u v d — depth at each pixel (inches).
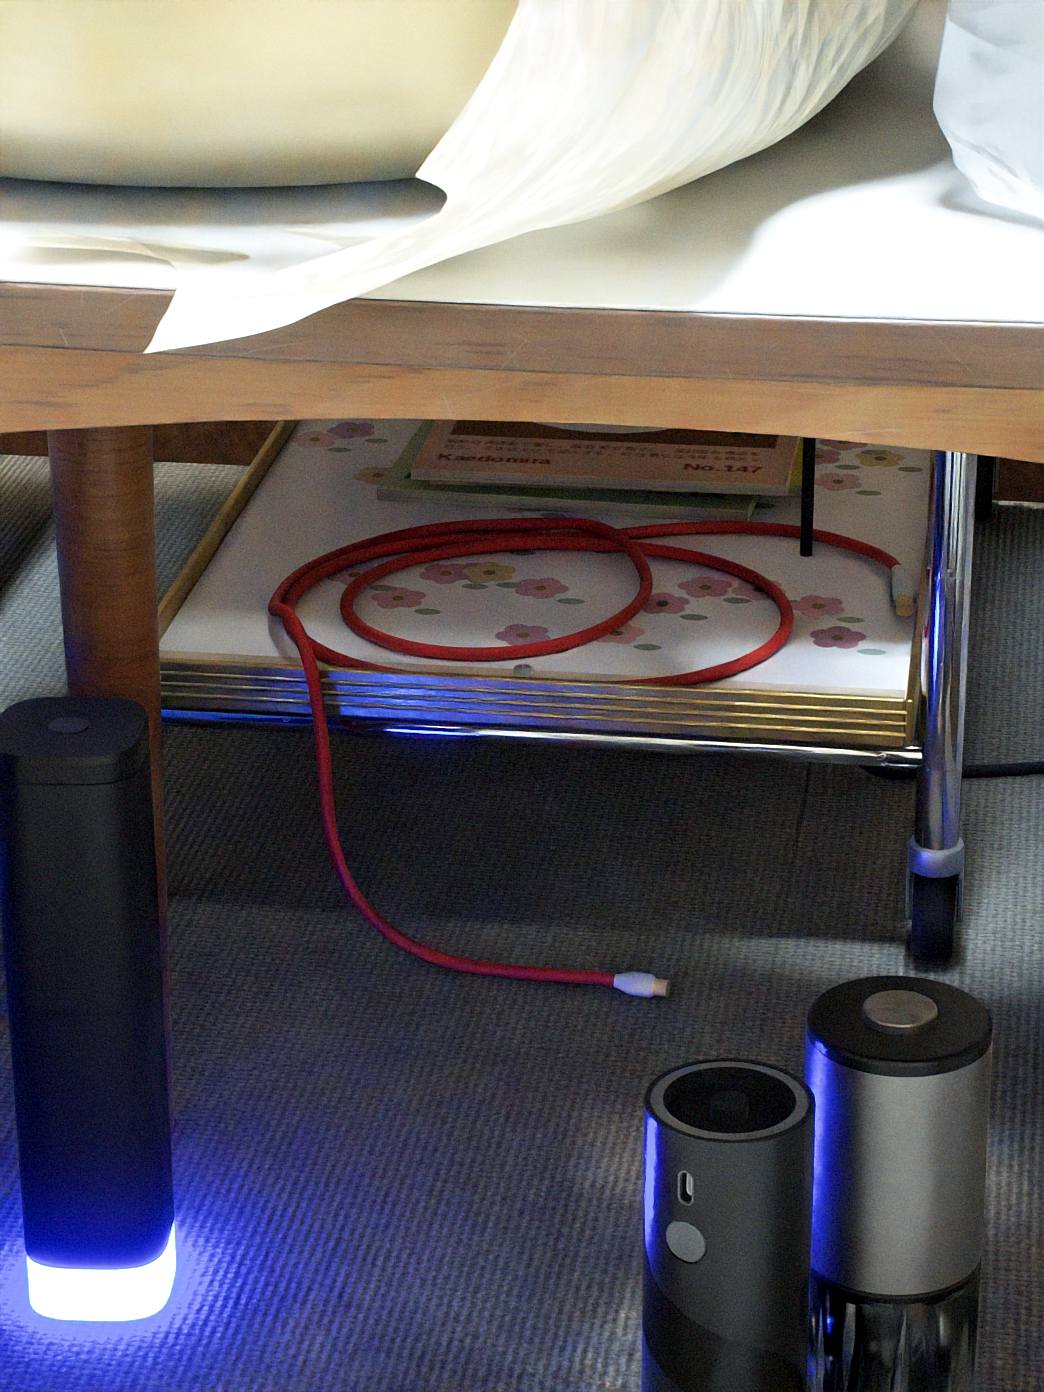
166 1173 52.45
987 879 65.65
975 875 65.81
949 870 61.15
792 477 69.80
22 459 87.03
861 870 66.03
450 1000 61.51
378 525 68.99
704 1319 43.90
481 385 37.48
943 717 60.08
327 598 65.54
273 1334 52.15
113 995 50.33
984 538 81.67
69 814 49.19
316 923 64.21
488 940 63.55
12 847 49.53
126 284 35.31
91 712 50.27
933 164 39.20
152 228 37.09
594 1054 59.73
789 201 37.87
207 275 35.53
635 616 64.64
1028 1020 60.71
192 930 63.99
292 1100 58.40
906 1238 45.16
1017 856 66.52
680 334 34.53
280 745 71.36
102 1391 50.86
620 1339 51.98
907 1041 44.64
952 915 61.68
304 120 36.75
